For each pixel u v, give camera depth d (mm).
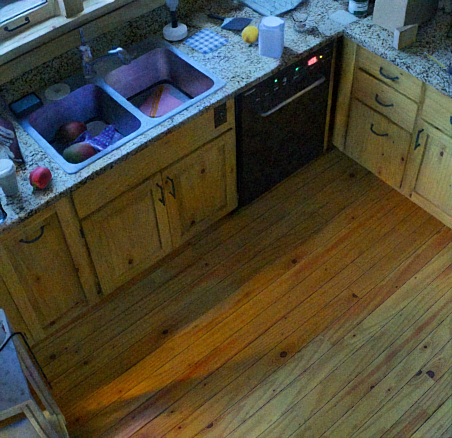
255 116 2989
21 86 2744
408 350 2940
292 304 3128
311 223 3451
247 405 2796
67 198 2523
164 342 3015
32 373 2359
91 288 2927
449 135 2937
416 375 2855
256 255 3329
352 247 3338
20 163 2508
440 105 2862
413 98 2973
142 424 2752
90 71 2822
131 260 3016
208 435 2711
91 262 2854
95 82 2820
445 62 2849
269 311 3107
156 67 3035
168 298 3173
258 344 2993
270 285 3204
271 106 3029
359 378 2859
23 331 2802
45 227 2503
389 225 3424
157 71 3052
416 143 3064
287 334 3022
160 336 3036
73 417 2778
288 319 3075
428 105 2921
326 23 3067
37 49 2742
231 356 2957
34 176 2360
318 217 3476
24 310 2694
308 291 3173
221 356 2958
